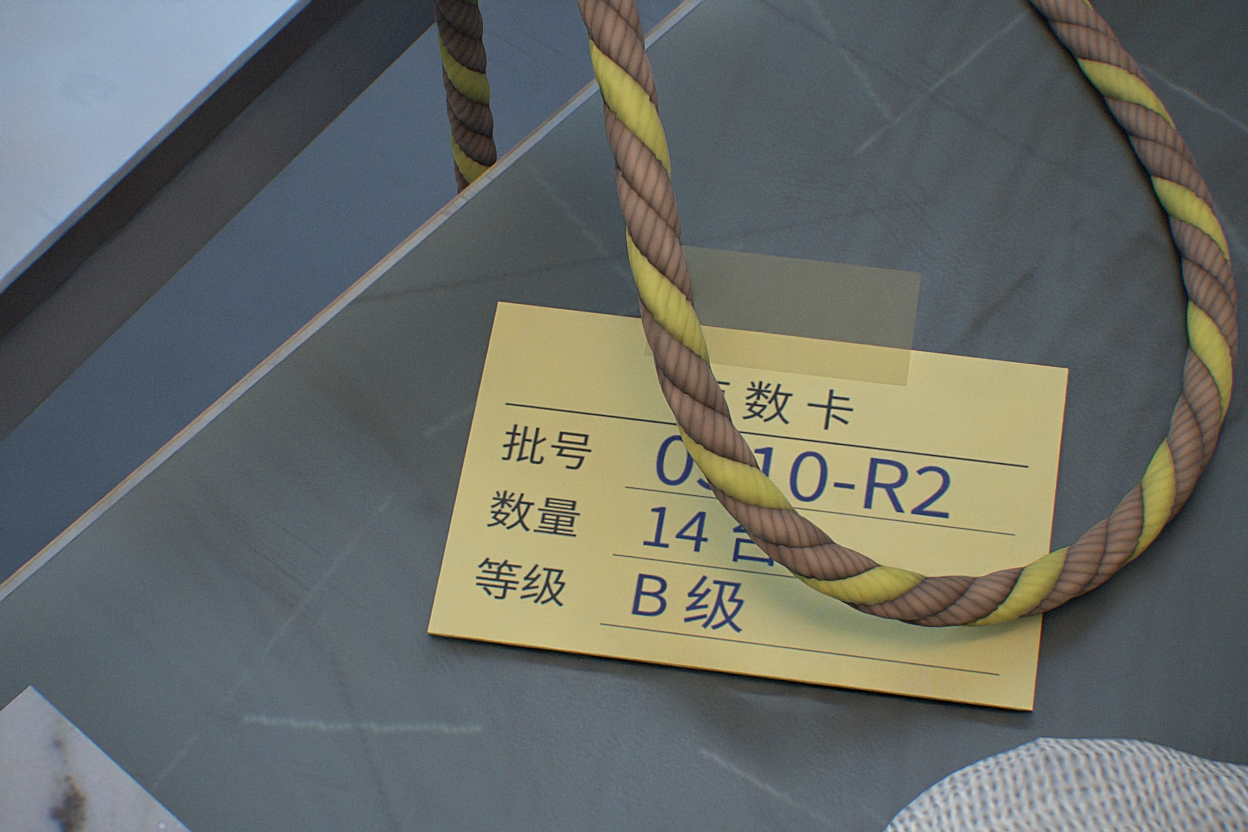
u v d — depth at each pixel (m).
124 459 1.100
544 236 0.622
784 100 0.638
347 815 0.561
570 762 0.565
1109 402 0.600
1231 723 0.565
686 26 0.648
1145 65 0.640
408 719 0.570
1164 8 0.647
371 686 0.574
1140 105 0.624
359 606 0.582
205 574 0.586
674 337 0.519
